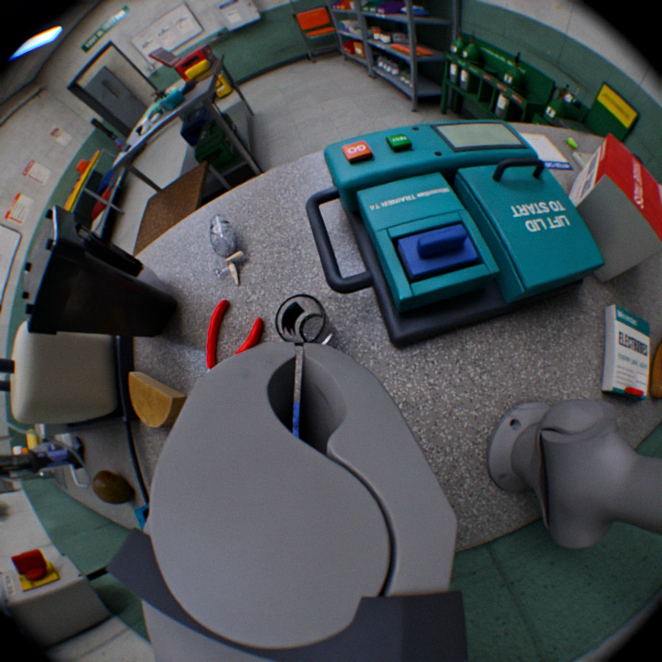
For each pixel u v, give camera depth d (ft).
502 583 0.382
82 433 1.302
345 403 0.220
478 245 0.579
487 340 0.733
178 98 2.198
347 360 0.327
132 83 5.548
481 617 0.283
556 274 0.490
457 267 0.602
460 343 0.757
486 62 1.838
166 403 0.908
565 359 0.634
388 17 1.836
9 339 2.672
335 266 0.726
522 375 0.681
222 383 0.223
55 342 0.665
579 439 0.283
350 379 0.265
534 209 0.524
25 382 0.460
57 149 3.277
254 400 0.207
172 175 6.315
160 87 5.199
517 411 0.639
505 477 0.614
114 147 6.792
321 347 0.386
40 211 3.494
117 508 1.091
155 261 1.213
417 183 0.656
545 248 0.506
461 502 0.665
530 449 0.498
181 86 2.922
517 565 0.421
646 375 0.413
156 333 1.051
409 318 0.742
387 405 0.223
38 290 0.340
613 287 0.574
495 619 0.248
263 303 0.958
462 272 0.582
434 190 0.638
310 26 4.173
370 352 0.829
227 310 0.999
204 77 2.551
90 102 3.430
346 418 0.201
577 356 0.618
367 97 4.773
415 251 0.612
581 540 0.209
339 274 0.724
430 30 2.135
